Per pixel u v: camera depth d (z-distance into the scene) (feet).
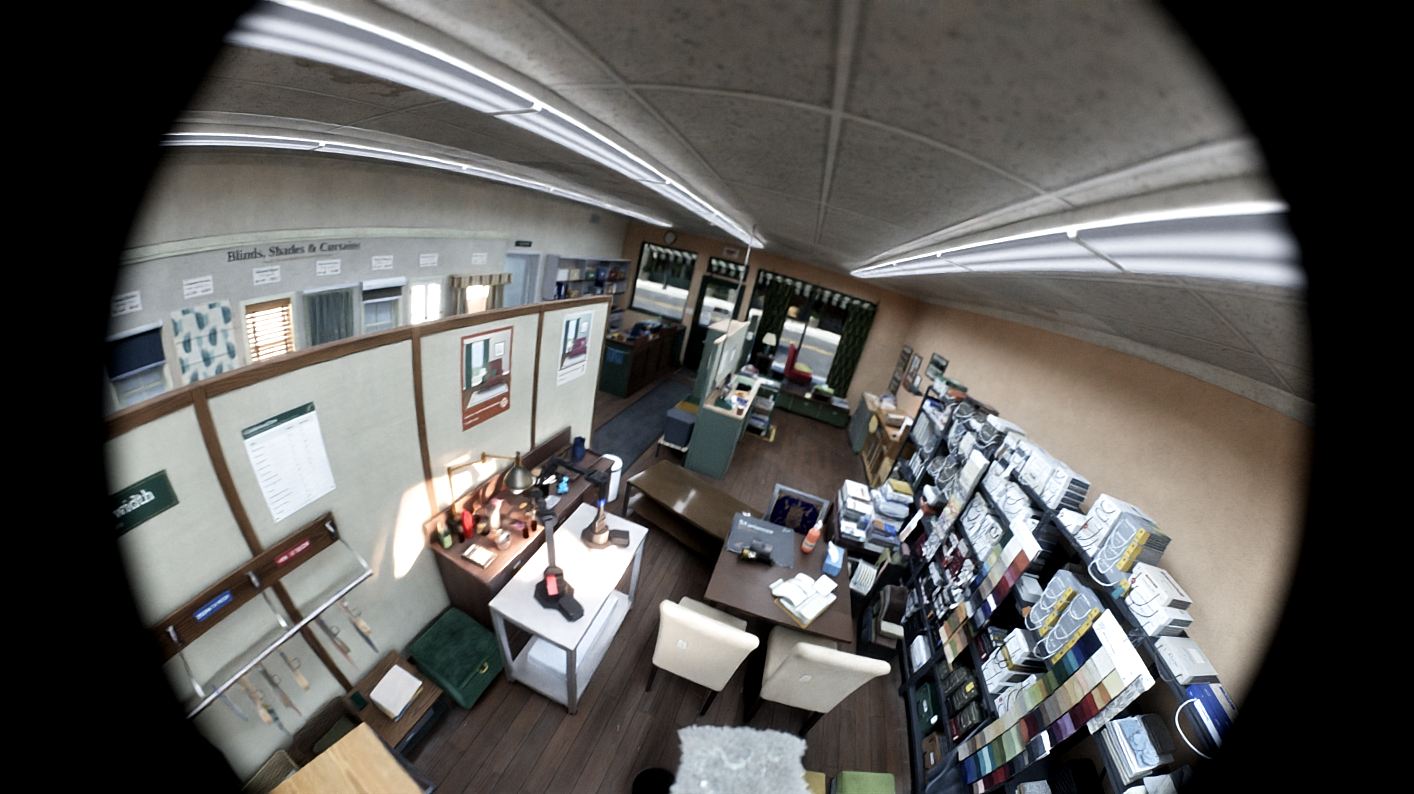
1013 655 4.686
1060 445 7.145
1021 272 5.162
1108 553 3.622
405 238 9.885
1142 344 4.765
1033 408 8.677
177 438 1.448
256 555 2.389
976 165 2.426
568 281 20.329
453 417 5.668
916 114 2.066
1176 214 1.090
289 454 2.841
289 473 2.862
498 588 5.744
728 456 14.860
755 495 14.882
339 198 7.378
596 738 5.485
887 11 1.145
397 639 4.951
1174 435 3.795
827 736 6.320
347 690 3.670
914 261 7.602
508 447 7.495
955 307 16.197
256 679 2.090
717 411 14.359
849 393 25.832
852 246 10.637
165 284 2.937
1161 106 0.678
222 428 1.960
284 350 6.876
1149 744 1.698
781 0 1.300
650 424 18.328
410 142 5.451
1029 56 0.980
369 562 4.284
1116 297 3.523
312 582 3.231
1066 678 3.107
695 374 27.178
